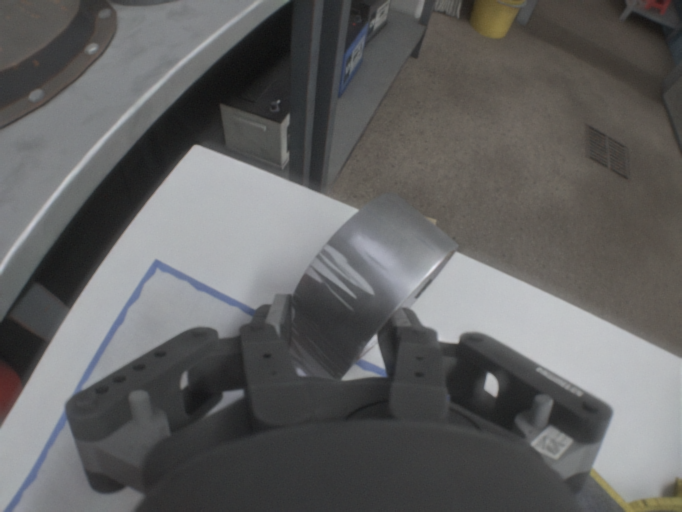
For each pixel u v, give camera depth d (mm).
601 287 1260
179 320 198
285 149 1060
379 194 1328
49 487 148
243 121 975
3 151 232
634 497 173
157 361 102
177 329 195
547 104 1713
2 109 245
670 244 1410
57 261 871
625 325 1199
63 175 227
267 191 241
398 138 1462
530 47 1971
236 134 1048
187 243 219
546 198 1417
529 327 218
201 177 241
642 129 1781
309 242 228
